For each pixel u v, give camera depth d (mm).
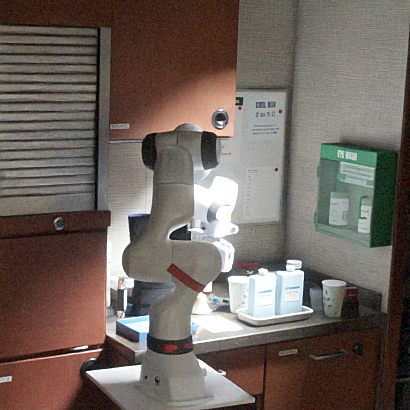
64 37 2654
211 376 2658
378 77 3191
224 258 3065
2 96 2598
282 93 3554
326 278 3484
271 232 3675
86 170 2772
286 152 3634
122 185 3307
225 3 2995
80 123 2732
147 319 3011
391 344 3282
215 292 3434
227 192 3016
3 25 2559
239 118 3480
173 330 2495
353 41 3281
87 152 2762
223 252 3066
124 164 3294
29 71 2624
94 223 2786
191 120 3019
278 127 3576
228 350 2959
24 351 2755
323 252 3518
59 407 2851
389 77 3147
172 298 2489
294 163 3620
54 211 2741
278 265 3700
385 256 3237
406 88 3084
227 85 3060
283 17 3502
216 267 2475
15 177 2672
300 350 3101
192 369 2483
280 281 3107
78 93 2711
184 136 2598
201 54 2989
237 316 3146
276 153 3596
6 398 2756
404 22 3066
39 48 2624
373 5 3181
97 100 2734
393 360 3303
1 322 2700
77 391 2872
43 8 2574
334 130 3407
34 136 2669
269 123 3551
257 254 3663
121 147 3275
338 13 3334
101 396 2918
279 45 3518
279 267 3704
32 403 2803
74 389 2865
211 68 3017
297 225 3637
